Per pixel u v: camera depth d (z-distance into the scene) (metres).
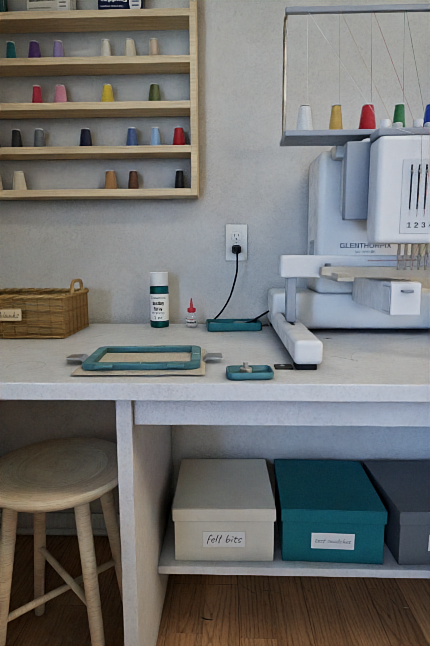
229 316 1.506
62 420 1.493
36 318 1.214
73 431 1.497
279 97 1.404
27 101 1.429
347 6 1.067
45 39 1.401
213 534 1.191
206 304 1.503
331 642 1.163
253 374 0.814
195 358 0.909
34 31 1.391
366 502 1.202
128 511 0.887
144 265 1.491
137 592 0.916
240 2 1.369
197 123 1.384
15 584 1.372
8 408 1.493
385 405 0.855
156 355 1.000
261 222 1.459
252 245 1.471
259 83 1.400
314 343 0.869
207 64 1.397
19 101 1.430
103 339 1.213
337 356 1.002
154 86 1.359
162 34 1.388
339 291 1.272
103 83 1.414
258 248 1.471
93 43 1.398
